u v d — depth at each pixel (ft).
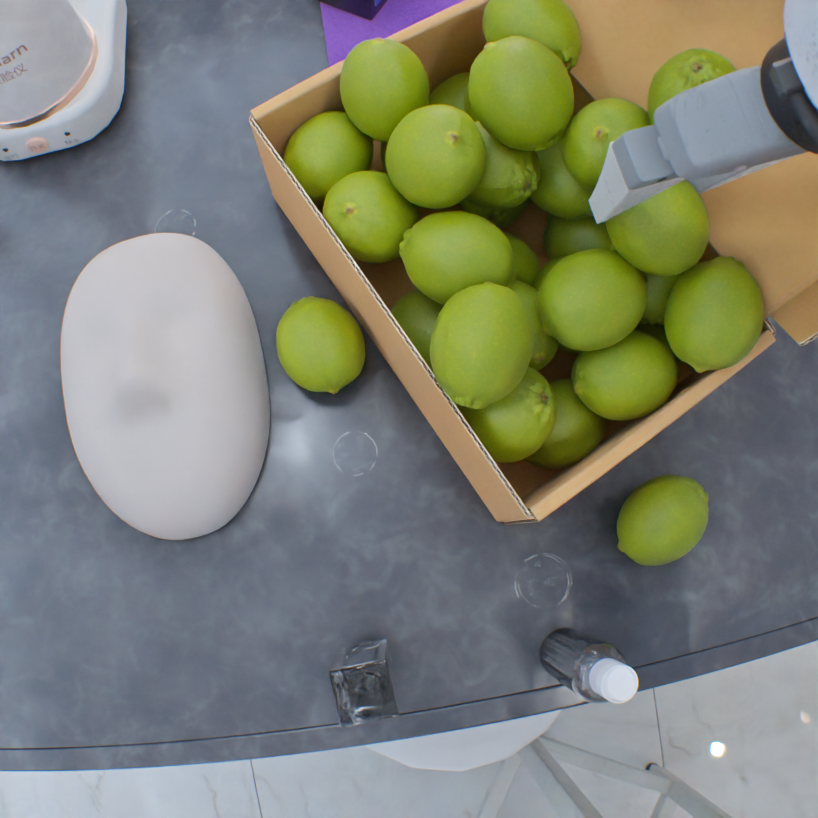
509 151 1.387
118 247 1.627
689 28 1.261
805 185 1.230
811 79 0.624
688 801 3.425
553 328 1.349
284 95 1.444
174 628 1.598
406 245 1.380
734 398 1.744
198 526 1.558
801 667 4.275
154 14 1.944
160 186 1.821
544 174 1.499
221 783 4.058
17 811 3.943
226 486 1.540
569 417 1.505
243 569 1.631
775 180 1.266
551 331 1.359
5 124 1.651
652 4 1.290
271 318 1.754
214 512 1.550
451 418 1.399
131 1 1.956
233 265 1.780
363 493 1.674
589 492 1.688
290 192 1.512
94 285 1.561
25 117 1.647
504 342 1.225
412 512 1.668
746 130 0.777
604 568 1.652
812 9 0.584
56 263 1.772
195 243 1.659
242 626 1.605
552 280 1.340
